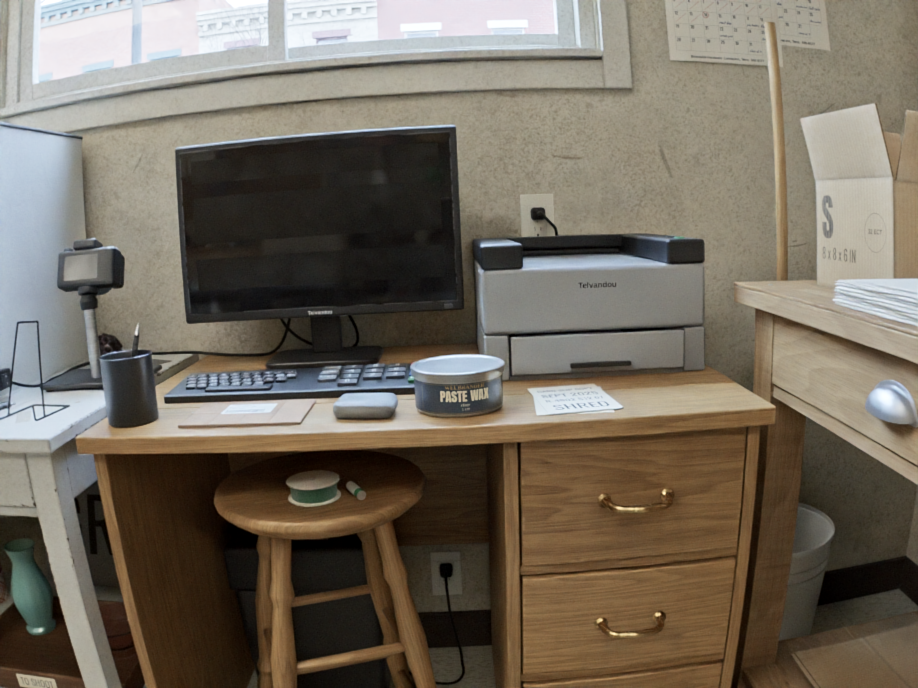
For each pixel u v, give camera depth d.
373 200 1.348
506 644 1.050
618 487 0.979
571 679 1.041
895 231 0.837
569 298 1.157
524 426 0.939
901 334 0.651
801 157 1.501
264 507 1.030
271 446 0.942
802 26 1.445
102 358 1.003
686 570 1.003
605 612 1.013
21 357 1.215
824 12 1.438
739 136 1.494
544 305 1.159
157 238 1.524
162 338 1.562
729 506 0.986
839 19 1.441
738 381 1.589
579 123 1.490
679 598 1.011
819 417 0.912
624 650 1.025
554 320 1.163
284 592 1.024
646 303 1.160
